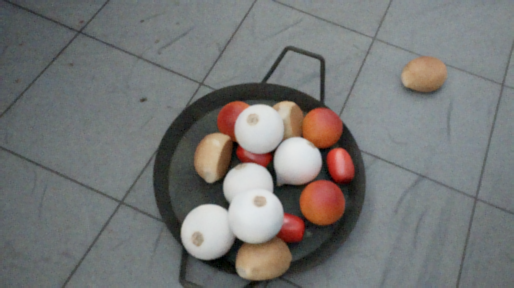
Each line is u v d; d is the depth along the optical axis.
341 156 0.800
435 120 0.912
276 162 0.777
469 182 0.848
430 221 0.804
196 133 0.858
